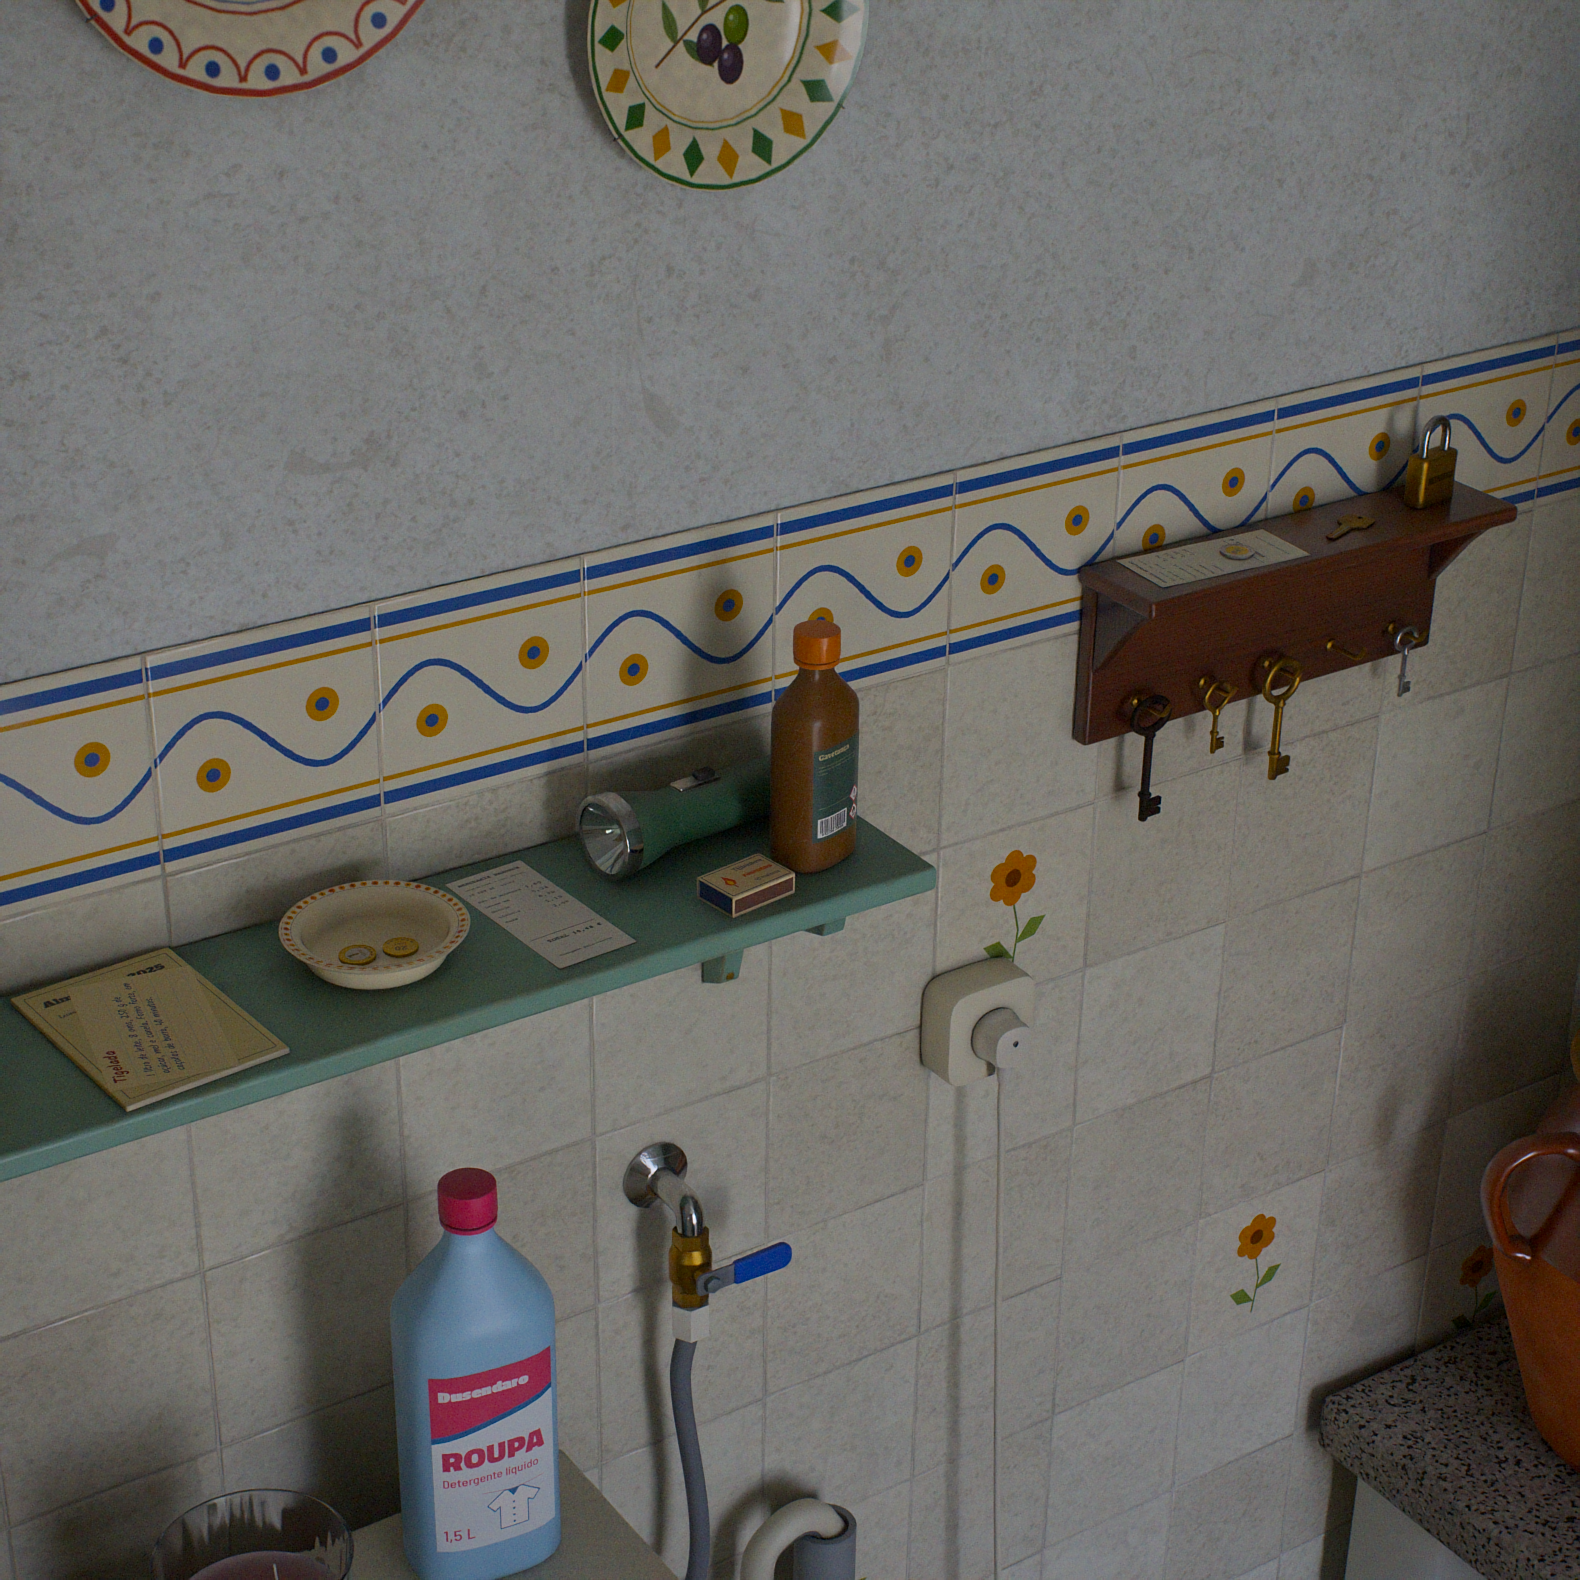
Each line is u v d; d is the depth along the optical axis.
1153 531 2.141
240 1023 1.715
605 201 1.772
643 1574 1.952
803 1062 2.155
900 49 1.850
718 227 1.825
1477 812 2.494
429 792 1.868
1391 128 2.120
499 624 1.846
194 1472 1.982
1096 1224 2.425
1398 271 2.183
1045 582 2.100
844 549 1.982
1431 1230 2.709
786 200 1.846
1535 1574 2.488
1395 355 2.218
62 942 1.759
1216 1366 2.601
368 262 1.698
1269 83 2.037
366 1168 1.961
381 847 1.863
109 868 1.757
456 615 1.826
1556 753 2.524
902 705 2.069
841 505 1.965
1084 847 2.234
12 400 1.609
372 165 1.675
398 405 1.747
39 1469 1.907
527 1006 1.761
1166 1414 2.587
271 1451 2.013
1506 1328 2.778
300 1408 2.013
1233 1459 2.674
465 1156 2.006
